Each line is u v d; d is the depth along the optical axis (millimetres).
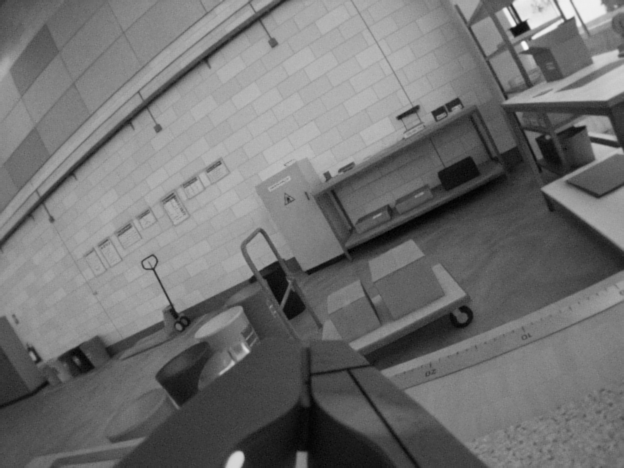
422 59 4273
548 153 3250
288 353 84
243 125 5021
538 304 1793
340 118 4698
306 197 4548
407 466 55
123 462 52
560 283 1833
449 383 352
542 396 270
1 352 7289
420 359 417
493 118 4259
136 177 5649
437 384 361
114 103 5400
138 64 5098
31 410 6000
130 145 5525
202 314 6046
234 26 4677
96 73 5300
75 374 6824
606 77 1325
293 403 69
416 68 4319
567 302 355
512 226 2838
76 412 4398
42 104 5707
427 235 3794
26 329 7506
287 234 4737
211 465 53
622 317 287
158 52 4979
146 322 6413
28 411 6054
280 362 81
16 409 6922
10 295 7340
